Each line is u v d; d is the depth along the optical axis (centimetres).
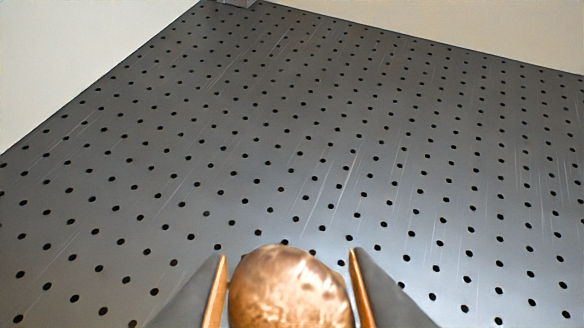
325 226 31.8
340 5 54.4
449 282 29.1
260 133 38.7
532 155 39.1
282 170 35.6
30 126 36.6
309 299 10.2
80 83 40.7
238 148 37.1
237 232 30.9
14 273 27.5
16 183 32.7
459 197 34.8
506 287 29.1
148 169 34.9
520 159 38.6
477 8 48.1
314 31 53.0
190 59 46.6
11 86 33.7
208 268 11.5
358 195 34.2
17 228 29.9
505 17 47.7
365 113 41.9
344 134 39.4
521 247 31.6
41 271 27.7
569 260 31.1
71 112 39.0
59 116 38.5
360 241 31.0
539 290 29.1
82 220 30.7
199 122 39.2
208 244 30.0
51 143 36.0
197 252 29.4
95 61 41.7
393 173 36.2
